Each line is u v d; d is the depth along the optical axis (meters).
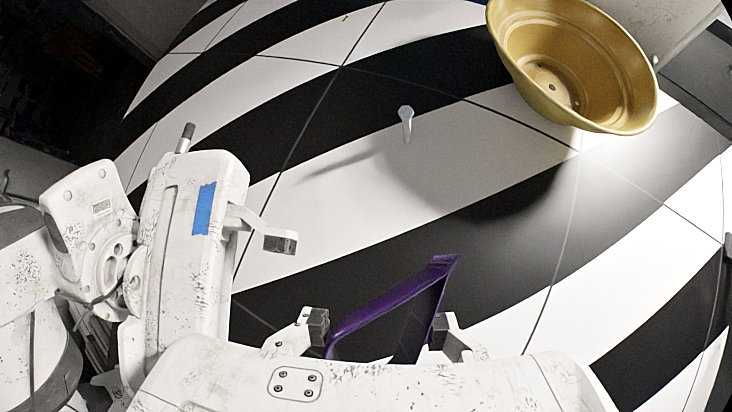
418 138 0.400
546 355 0.085
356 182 0.403
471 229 0.355
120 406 0.275
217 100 0.514
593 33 0.285
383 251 0.373
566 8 0.289
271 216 0.420
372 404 0.077
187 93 0.552
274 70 0.496
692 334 0.203
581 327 0.281
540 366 0.080
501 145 0.371
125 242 0.147
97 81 2.505
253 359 0.095
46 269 0.106
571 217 0.323
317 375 0.090
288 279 0.391
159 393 0.067
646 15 0.295
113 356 0.384
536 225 0.334
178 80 0.581
